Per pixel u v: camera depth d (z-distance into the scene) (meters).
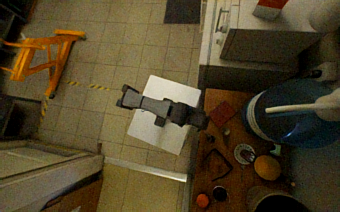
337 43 0.590
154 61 1.816
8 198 0.807
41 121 1.881
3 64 2.172
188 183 1.241
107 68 1.896
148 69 1.807
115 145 1.676
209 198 0.783
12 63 2.150
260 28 0.545
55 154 1.612
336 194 0.515
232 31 0.579
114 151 1.663
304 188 0.658
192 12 1.871
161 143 0.906
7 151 1.474
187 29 1.838
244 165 0.790
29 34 2.216
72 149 1.693
